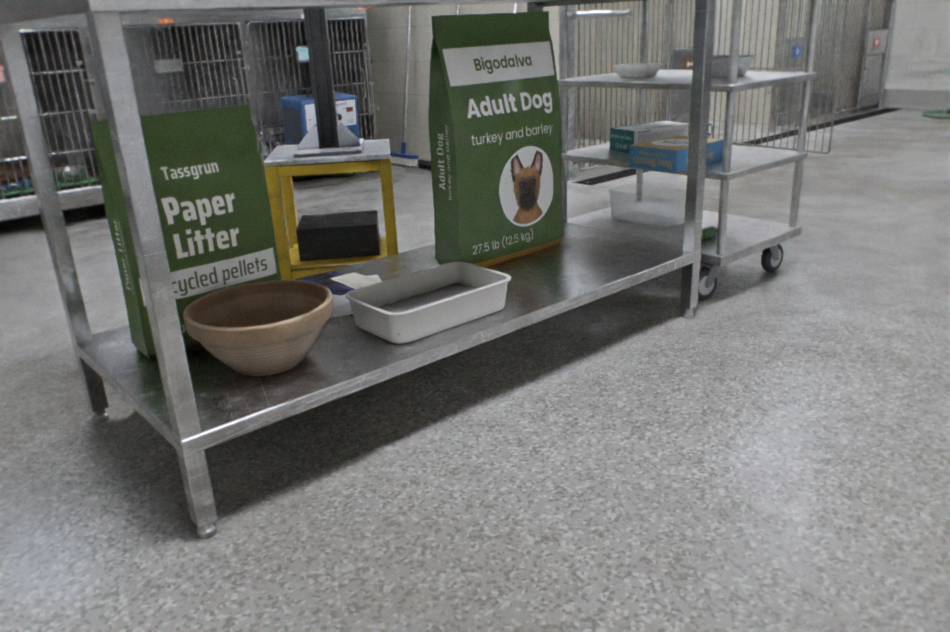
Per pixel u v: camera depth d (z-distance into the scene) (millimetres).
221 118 1604
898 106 6407
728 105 2093
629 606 1150
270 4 1162
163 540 1352
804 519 1326
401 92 5043
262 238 1676
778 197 3588
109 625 1162
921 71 6217
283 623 1149
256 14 3983
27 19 1249
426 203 3806
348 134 2345
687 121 4779
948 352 1929
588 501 1404
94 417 1777
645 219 2661
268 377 1490
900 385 1774
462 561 1263
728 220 2606
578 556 1262
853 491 1396
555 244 2268
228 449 1638
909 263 2598
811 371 1863
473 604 1169
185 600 1206
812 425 1623
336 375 1485
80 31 3480
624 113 5299
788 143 5000
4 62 1503
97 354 1638
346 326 1727
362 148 2357
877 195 3537
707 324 2172
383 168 2280
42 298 2664
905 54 6272
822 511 1345
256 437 1681
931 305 2231
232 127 1621
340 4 1237
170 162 1535
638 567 1230
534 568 1239
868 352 1950
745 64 2250
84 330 1705
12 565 1306
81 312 1692
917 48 6195
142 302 1545
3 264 3099
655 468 1496
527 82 2055
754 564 1225
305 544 1324
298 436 1677
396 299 1799
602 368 1932
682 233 2479
